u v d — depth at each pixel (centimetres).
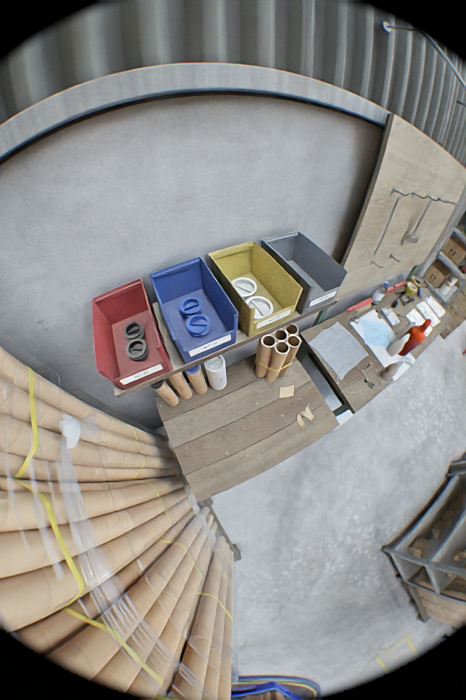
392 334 119.9
